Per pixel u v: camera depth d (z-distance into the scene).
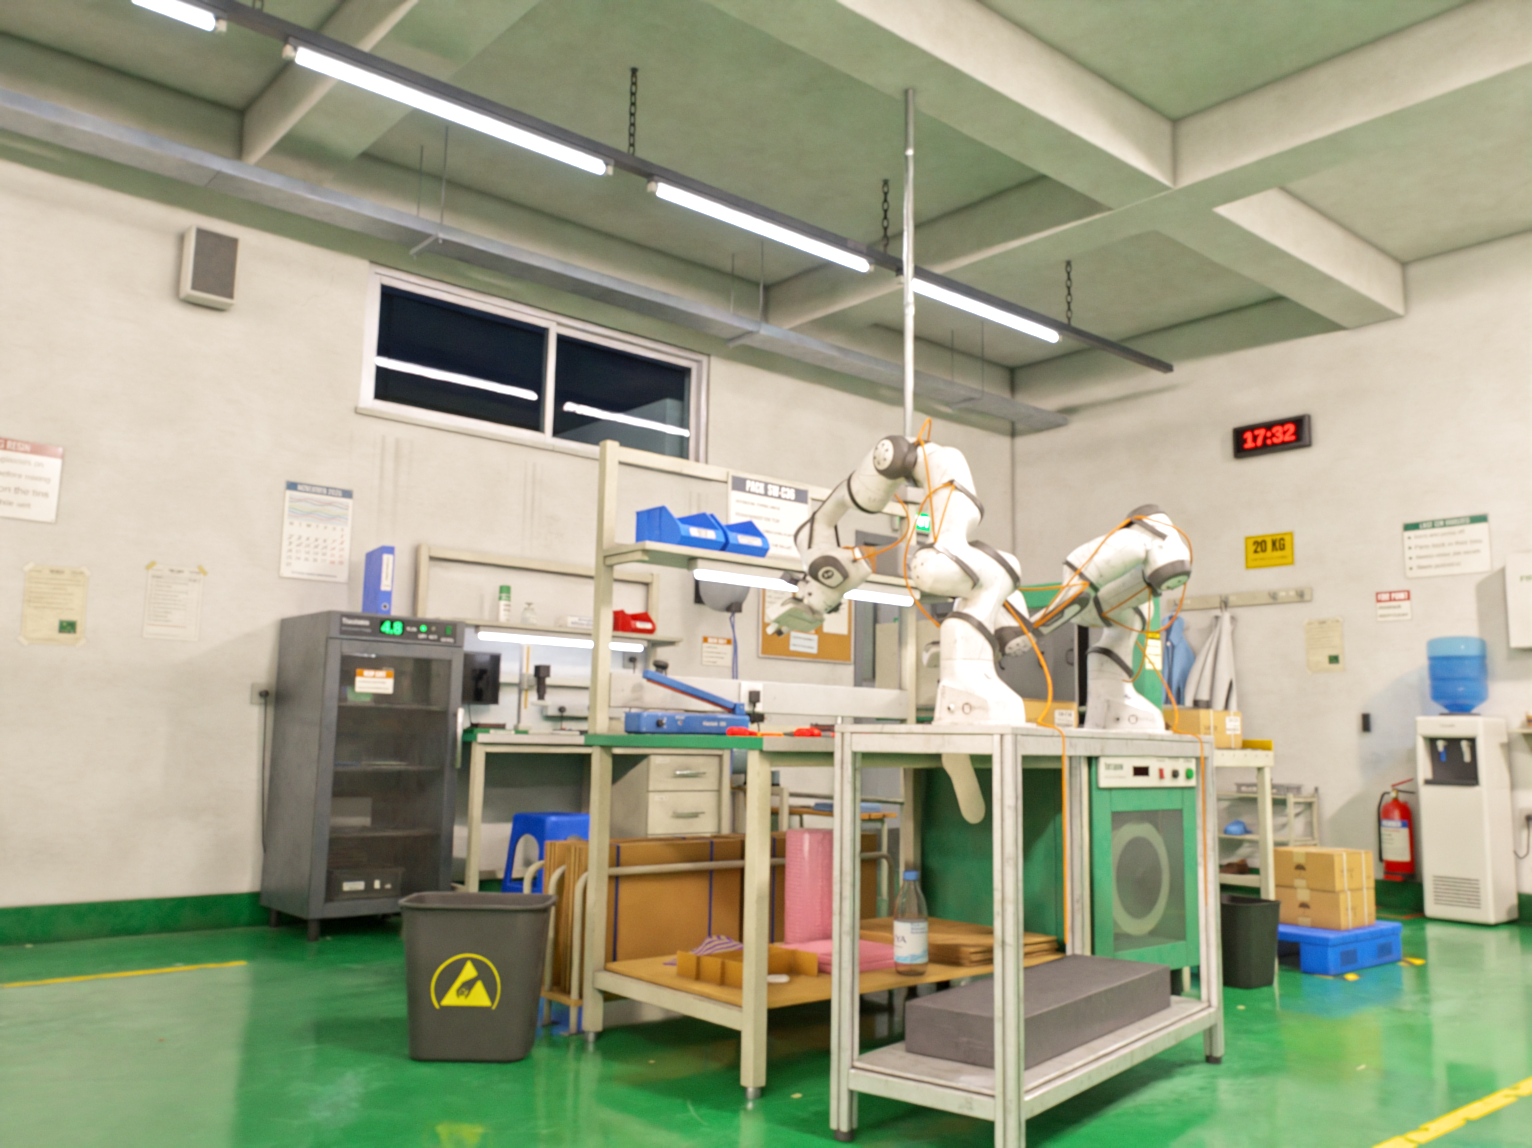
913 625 4.244
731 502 3.762
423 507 5.762
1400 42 4.599
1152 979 3.012
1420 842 6.407
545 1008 3.440
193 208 5.208
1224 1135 2.562
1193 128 5.231
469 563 5.888
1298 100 4.883
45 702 4.683
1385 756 6.584
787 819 6.471
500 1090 2.786
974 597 2.657
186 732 4.998
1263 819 4.544
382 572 5.237
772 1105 2.712
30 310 4.773
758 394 7.196
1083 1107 2.743
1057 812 3.768
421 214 5.895
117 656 4.859
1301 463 7.106
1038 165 5.085
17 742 4.611
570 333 6.469
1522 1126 2.666
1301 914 4.685
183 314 5.142
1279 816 6.985
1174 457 7.734
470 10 4.073
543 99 5.218
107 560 4.868
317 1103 2.660
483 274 6.084
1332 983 4.290
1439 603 6.460
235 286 5.163
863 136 5.480
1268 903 4.213
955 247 6.197
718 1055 3.136
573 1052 3.137
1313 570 6.987
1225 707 7.134
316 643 4.920
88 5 4.606
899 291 6.513
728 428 7.022
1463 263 6.549
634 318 6.662
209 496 5.142
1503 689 6.188
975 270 6.207
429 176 5.941
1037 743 2.438
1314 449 7.057
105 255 4.967
